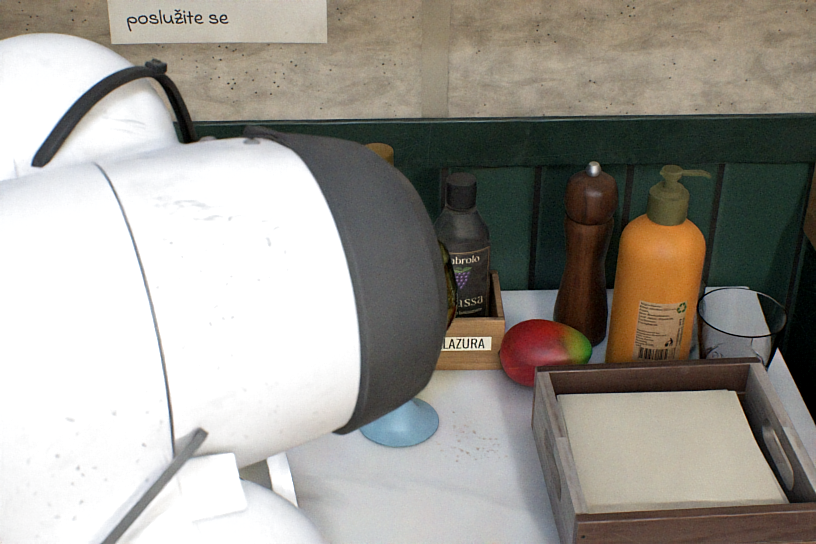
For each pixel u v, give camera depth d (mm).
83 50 482
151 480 393
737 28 1311
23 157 453
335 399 421
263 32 1288
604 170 1389
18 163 451
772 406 1162
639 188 1402
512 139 1356
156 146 470
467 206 1262
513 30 1302
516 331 1281
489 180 1389
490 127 1348
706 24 1307
